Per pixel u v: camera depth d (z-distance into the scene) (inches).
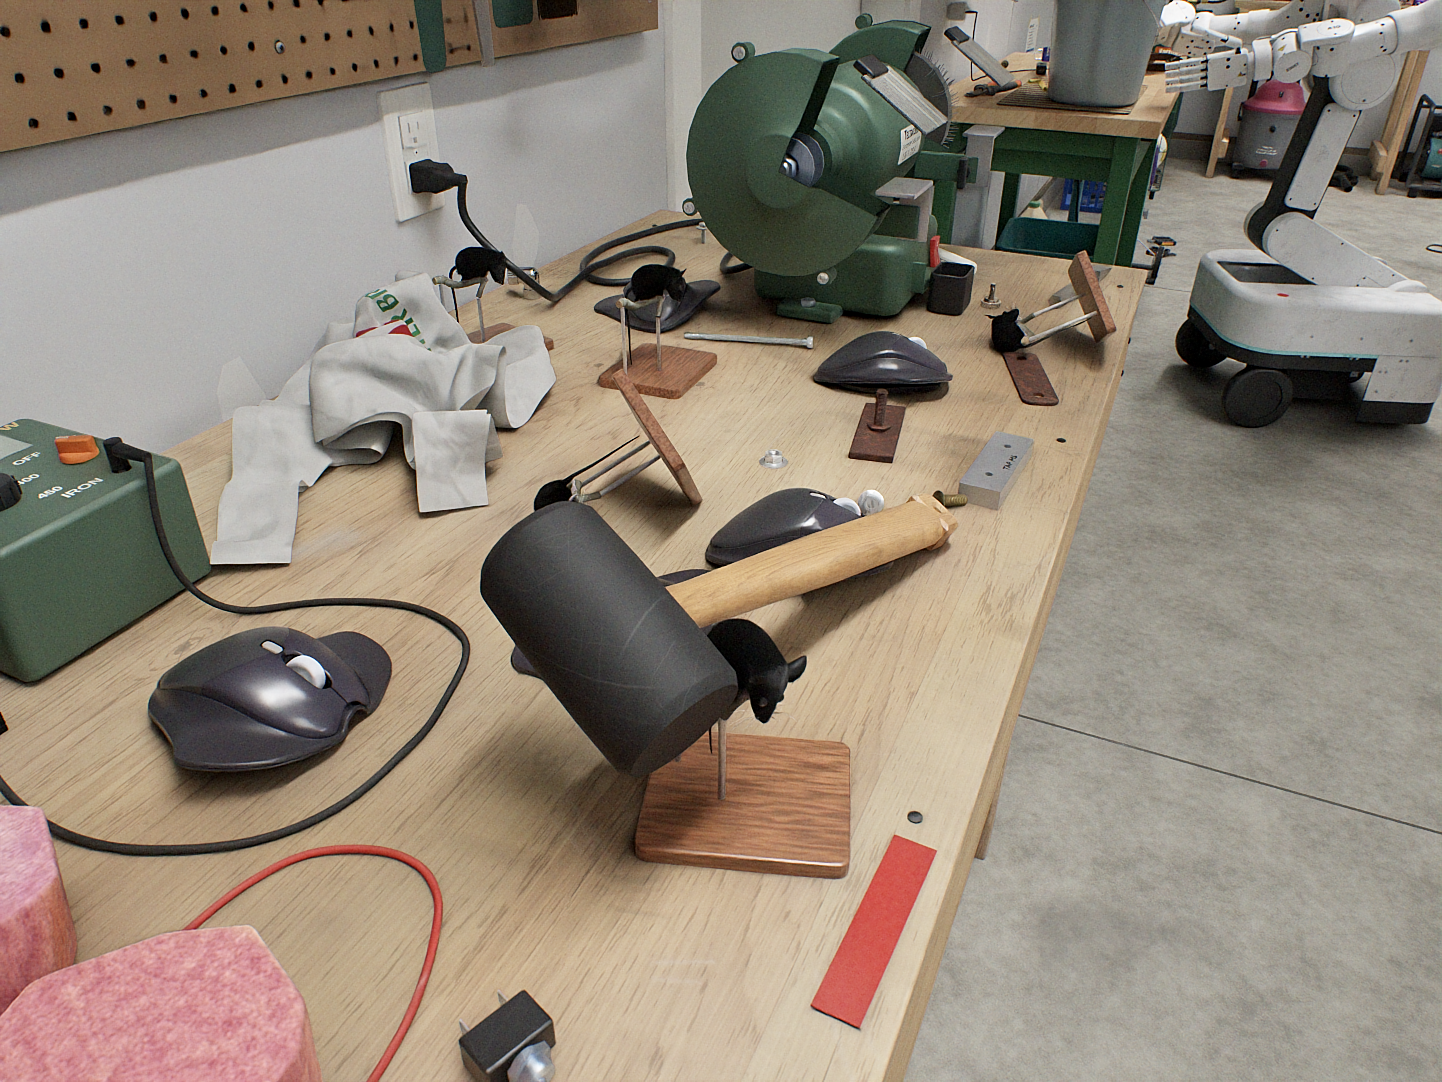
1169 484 101.47
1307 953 55.34
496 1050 13.19
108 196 26.87
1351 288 108.46
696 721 15.09
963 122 93.85
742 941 15.32
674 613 15.09
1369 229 186.57
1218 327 112.23
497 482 27.66
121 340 28.15
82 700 19.92
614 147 49.50
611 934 15.41
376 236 36.25
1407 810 64.28
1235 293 108.57
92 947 15.12
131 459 21.21
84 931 15.36
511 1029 13.45
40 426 23.56
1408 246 177.00
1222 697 73.72
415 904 15.86
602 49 46.66
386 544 24.93
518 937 15.35
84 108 24.79
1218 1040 51.02
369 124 34.75
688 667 14.42
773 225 34.38
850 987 14.57
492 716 19.60
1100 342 36.75
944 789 18.01
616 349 36.13
